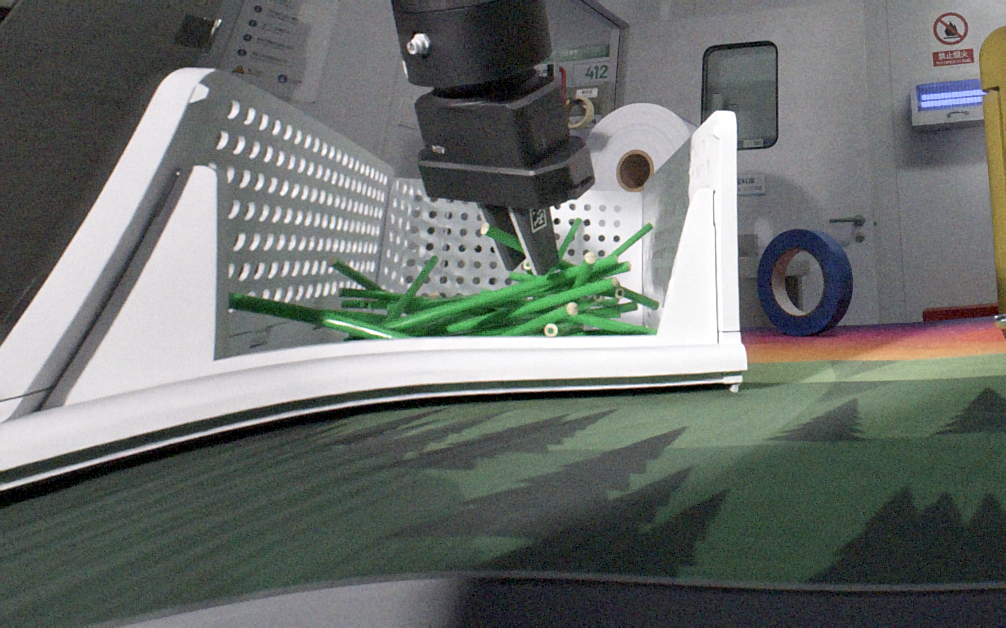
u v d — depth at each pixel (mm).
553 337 324
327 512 171
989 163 1346
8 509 225
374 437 239
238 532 167
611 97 1810
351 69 1567
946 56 3506
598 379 324
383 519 162
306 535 159
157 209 256
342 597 131
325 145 412
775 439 255
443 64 298
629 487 188
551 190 335
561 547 142
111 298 243
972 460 214
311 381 248
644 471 205
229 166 299
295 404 254
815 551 142
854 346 588
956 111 3191
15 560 182
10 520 214
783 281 755
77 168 887
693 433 263
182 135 263
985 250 3157
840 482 197
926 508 169
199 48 1017
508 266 368
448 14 293
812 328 694
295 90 1396
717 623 122
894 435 257
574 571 131
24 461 215
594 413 294
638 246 697
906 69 3509
